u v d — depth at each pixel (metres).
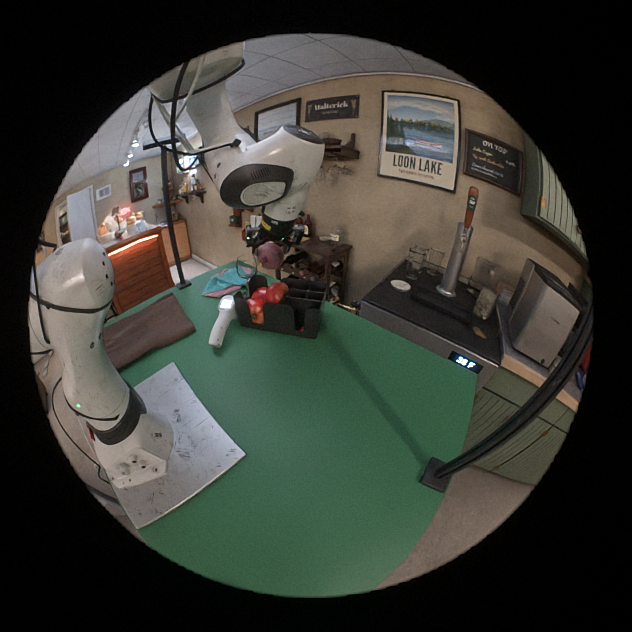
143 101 0.484
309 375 0.487
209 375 0.464
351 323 0.649
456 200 0.861
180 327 0.579
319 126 1.093
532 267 0.498
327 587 0.104
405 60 0.360
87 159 0.769
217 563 0.126
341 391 0.452
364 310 0.843
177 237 3.119
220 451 0.312
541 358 0.447
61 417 0.706
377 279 1.457
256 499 0.253
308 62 0.571
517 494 0.491
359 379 0.479
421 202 1.004
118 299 1.357
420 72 0.441
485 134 0.513
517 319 0.565
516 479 0.559
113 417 0.184
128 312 0.647
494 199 0.702
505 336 0.612
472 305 0.827
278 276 1.714
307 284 0.646
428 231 1.065
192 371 0.467
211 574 0.095
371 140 0.968
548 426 0.401
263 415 0.395
